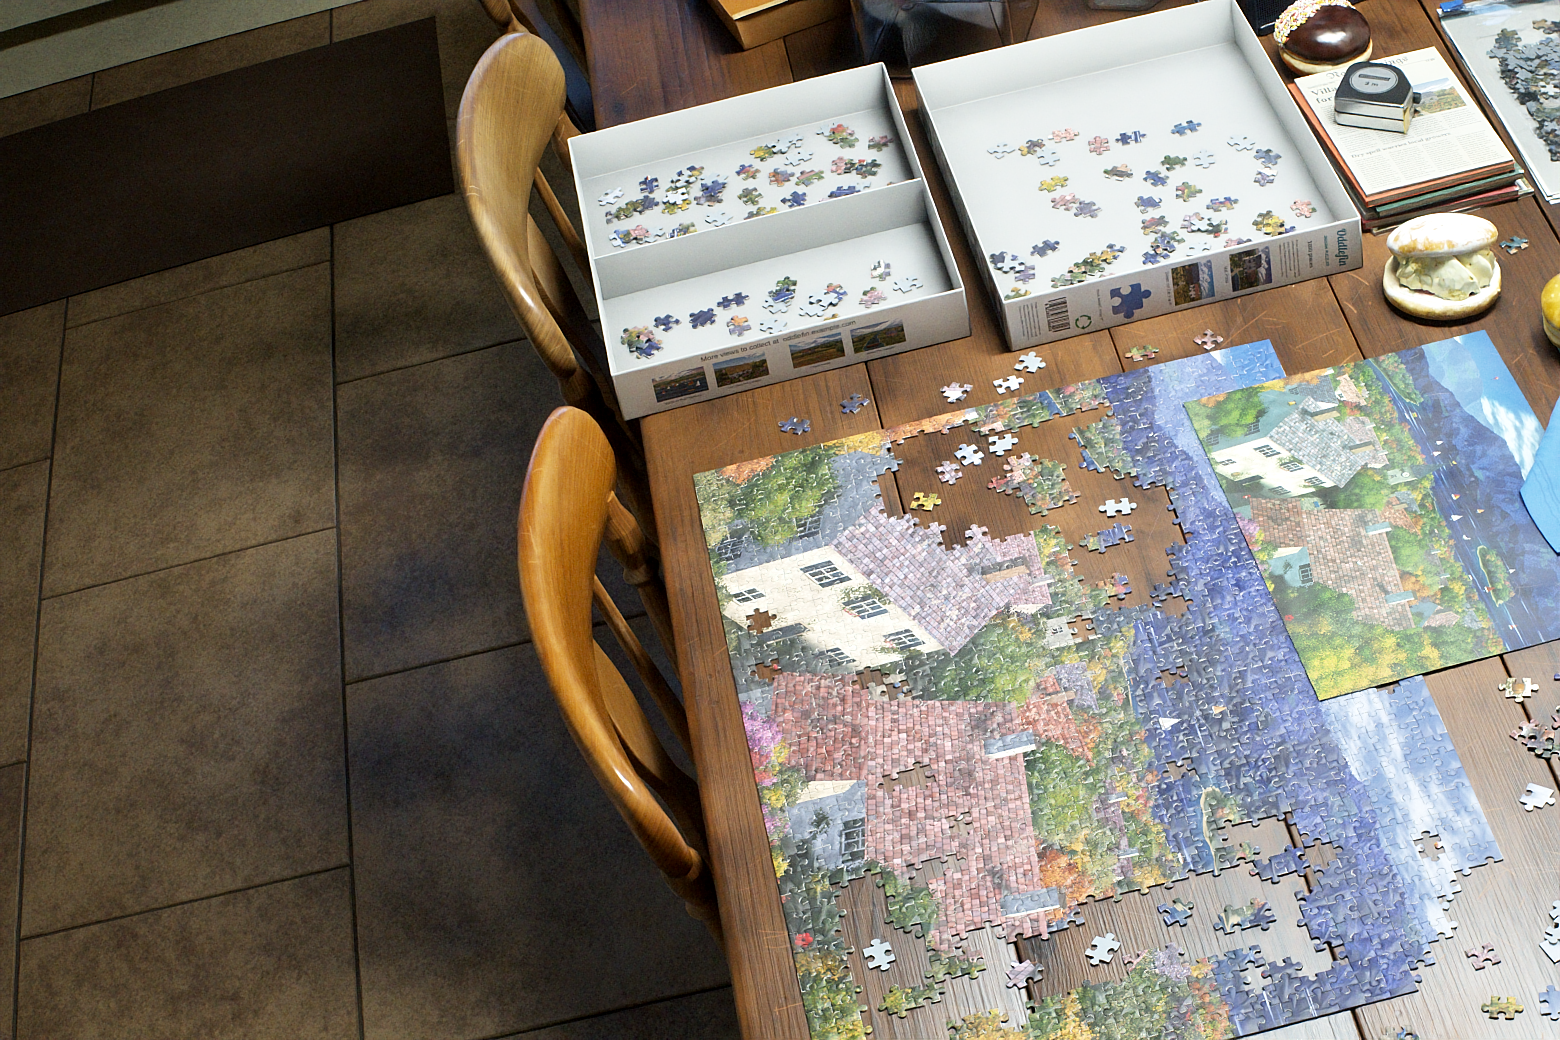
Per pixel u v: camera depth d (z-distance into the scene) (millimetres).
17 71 4434
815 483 2363
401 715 3344
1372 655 2156
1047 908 2024
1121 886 2030
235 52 4448
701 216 2641
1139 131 2651
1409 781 2067
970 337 2475
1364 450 2316
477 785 3251
